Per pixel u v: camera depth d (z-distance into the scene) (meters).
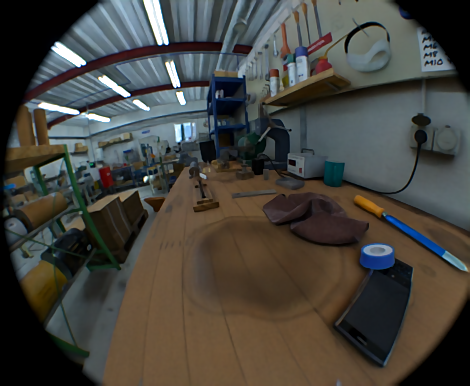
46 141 0.341
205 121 6.180
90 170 2.490
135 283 0.134
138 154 5.525
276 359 0.066
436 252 0.098
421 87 0.146
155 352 0.062
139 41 1.206
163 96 4.273
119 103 3.423
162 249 0.209
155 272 0.160
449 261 0.072
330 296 0.117
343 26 0.225
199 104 5.754
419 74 0.122
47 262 0.304
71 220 1.792
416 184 0.246
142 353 0.058
